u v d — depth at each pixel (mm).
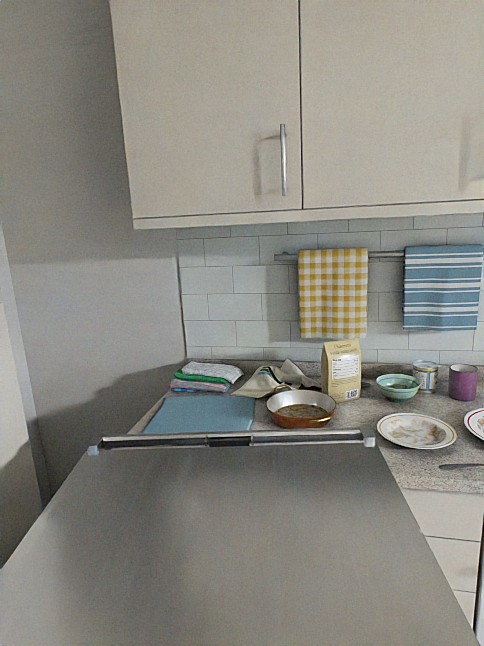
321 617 500
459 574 1055
